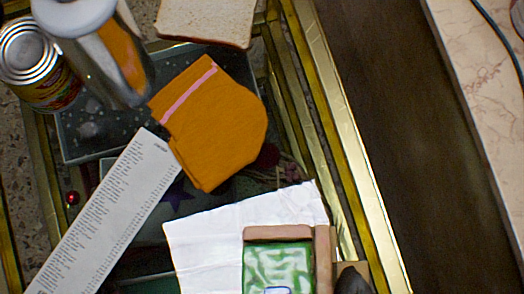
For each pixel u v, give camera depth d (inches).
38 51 27.70
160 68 43.47
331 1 46.38
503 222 26.83
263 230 28.31
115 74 26.93
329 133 30.98
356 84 46.47
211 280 40.12
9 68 27.52
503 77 25.32
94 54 24.62
